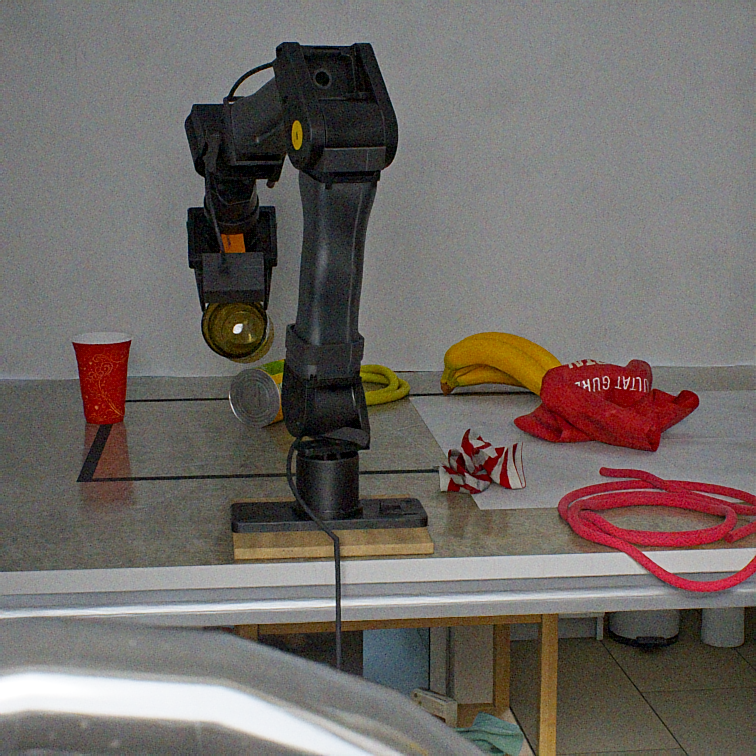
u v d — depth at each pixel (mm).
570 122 2346
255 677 224
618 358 2431
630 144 2371
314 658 3227
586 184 2366
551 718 2583
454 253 2368
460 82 2323
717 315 2421
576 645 3786
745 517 1573
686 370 2397
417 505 1542
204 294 1694
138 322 2346
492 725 2772
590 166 2362
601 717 3351
